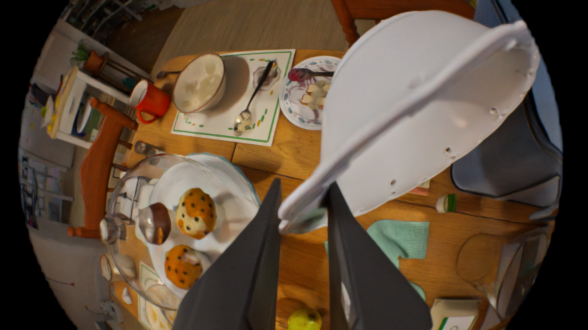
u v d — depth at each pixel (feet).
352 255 0.243
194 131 1.894
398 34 0.222
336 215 0.302
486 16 0.551
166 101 2.059
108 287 5.452
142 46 7.227
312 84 1.581
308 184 0.184
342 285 0.243
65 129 3.199
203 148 1.842
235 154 1.728
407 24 0.222
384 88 0.205
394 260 1.224
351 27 1.708
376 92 0.213
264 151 1.656
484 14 0.567
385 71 0.212
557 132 0.261
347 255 0.245
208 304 0.192
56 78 3.321
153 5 7.633
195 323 0.171
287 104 1.632
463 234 1.121
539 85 0.302
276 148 1.631
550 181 0.413
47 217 9.712
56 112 2.967
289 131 1.626
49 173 10.203
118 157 4.707
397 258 1.209
